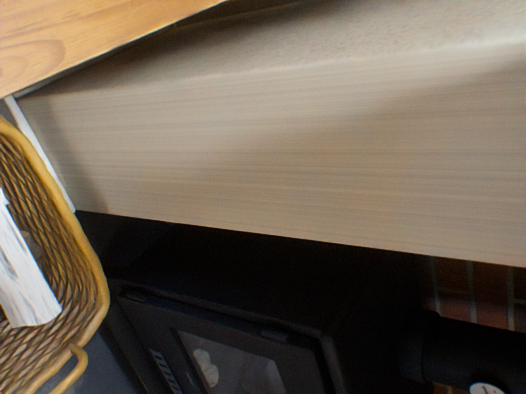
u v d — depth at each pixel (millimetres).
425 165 450
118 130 682
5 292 713
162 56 749
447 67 390
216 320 818
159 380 1107
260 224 629
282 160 544
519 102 375
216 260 937
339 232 560
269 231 627
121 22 234
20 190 774
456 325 875
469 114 401
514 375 783
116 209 812
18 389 713
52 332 814
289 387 796
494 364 802
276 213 600
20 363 762
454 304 1037
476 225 457
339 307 716
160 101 599
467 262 957
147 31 247
